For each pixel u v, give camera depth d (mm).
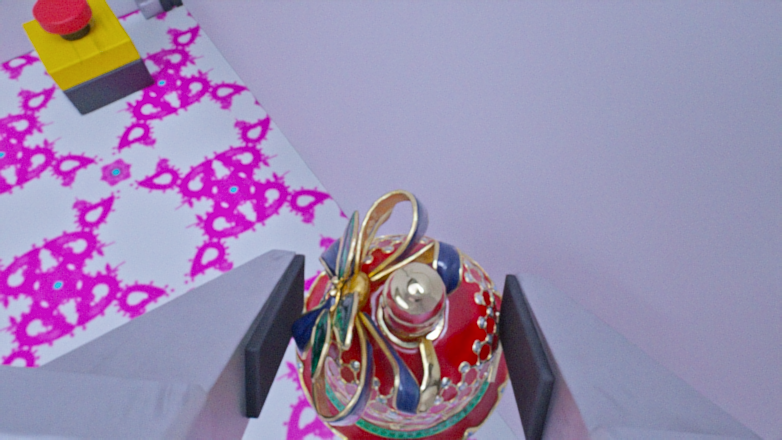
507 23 133
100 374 56
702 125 101
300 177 418
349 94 256
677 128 106
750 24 84
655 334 149
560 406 68
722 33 89
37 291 363
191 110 449
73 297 362
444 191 221
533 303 88
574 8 112
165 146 429
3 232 385
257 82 418
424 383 78
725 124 97
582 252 158
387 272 84
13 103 446
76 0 399
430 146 209
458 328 85
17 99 448
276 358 83
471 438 325
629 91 112
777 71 84
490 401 124
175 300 78
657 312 143
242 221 396
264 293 83
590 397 64
